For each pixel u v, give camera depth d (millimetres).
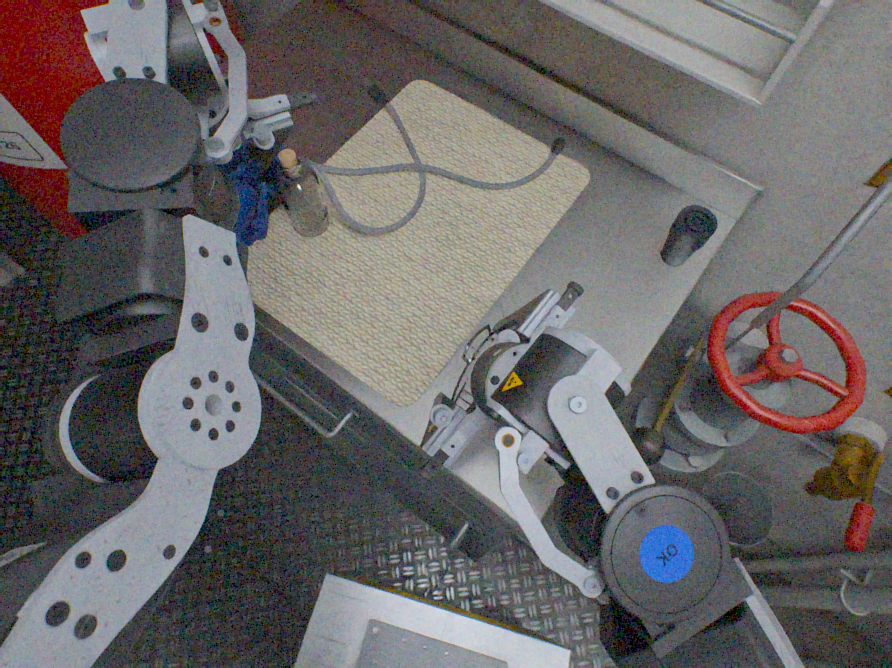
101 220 275
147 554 224
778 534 1111
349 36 706
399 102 656
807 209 546
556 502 330
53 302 1515
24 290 1528
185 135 277
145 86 282
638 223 594
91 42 308
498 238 578
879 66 424
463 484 486
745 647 263
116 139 273
